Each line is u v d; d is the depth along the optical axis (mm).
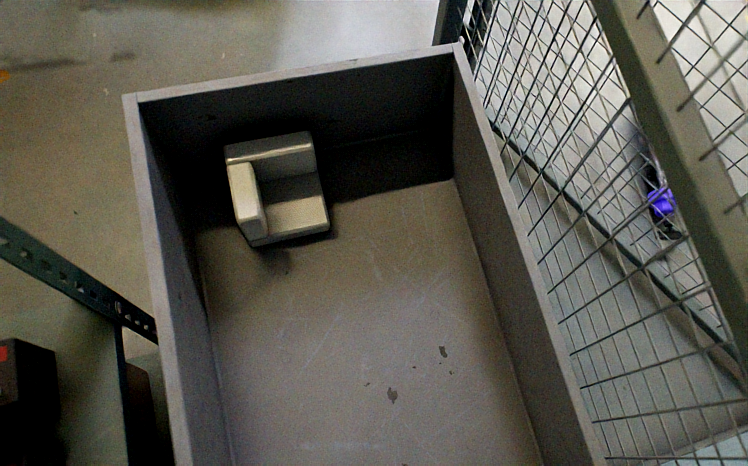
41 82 1358
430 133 1004
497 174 772
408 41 1570
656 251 1487
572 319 1387
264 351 840
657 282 1405
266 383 827
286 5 1541
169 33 1456
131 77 1400
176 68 1428
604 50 1675
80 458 702
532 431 866
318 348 854
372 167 964
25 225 1249
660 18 1752
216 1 1509
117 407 726
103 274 1242
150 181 696
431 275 920
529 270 735
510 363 895
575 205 1439
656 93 574
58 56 1387
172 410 615
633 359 1381
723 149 1630
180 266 747
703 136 566
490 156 780
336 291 886
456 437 846
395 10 1596
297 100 817
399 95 885
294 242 900
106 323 756
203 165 897
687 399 1371
